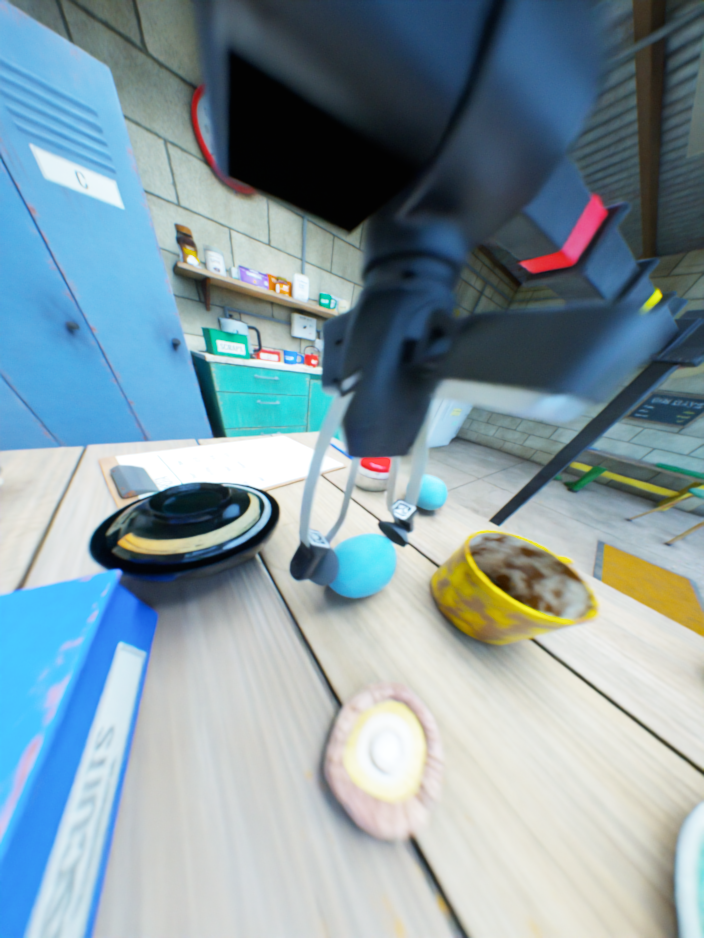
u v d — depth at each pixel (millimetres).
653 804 111
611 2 705
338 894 82
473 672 151
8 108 536
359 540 186
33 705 72
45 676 79
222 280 1070
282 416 1416
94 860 75
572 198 149
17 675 78
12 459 297
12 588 158
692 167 1148
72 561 181
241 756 106
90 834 75
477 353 66
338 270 1440
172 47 758
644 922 85
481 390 69
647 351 61
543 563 181
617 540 1447
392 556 184
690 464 1963
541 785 112
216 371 1064
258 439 482
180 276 1097
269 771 104
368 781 96
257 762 105
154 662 132
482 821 100
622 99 929
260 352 1384
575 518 1637
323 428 116
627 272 222
